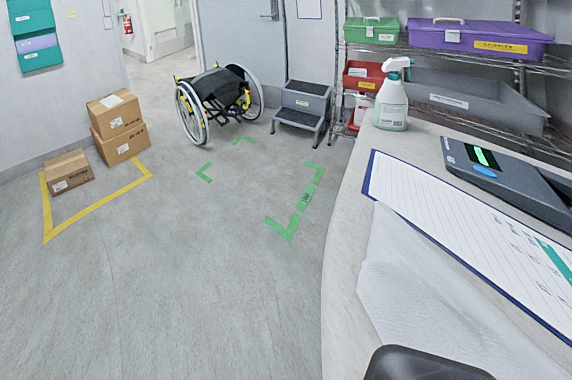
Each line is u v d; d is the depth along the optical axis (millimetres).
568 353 252
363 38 1203
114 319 707
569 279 289
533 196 334
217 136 1813
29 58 1489
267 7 1978
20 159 1393
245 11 2155
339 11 1584
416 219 324
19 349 712
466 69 998
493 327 243
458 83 989
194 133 1904
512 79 902
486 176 359
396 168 400
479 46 792
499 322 247
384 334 244
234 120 2007
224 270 773
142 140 1742
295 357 618
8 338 735
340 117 1472
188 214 1068
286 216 946
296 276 734
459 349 242
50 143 1565
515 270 289
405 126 489
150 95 2766
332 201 964
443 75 1027
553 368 232
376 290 264
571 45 779
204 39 2616
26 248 936
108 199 1211
